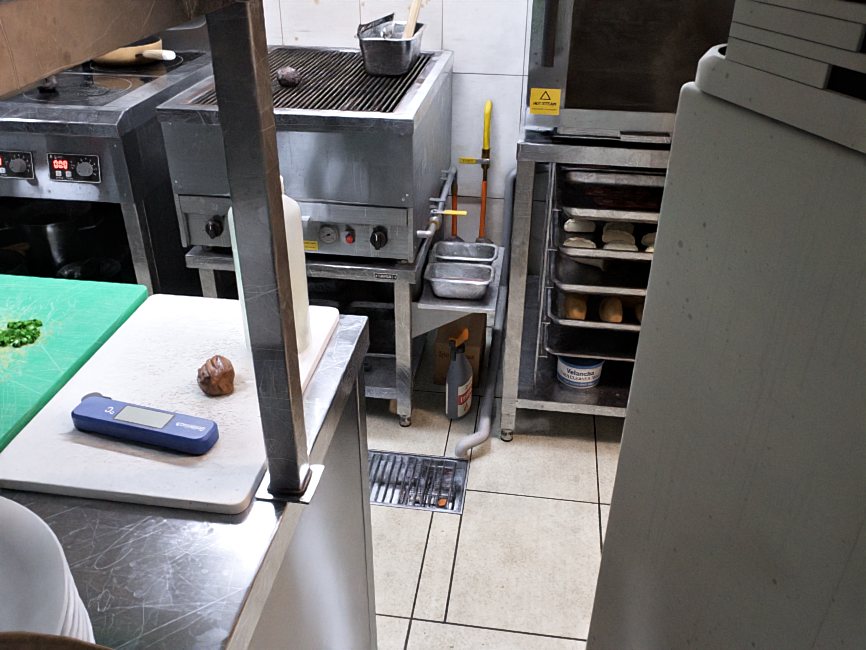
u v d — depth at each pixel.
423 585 1.651
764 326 0.387
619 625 0.594
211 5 0.410
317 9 2.301
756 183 0.375
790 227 0.359
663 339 0.473
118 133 1.757
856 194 0.321
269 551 0.634
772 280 0.376
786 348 0.374
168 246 2.072
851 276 0.330
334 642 0.938
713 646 0.477
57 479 0.682
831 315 0.344
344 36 2.330
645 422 0.509
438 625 1.563
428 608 1.599
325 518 0.843
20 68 0.264
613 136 1.592
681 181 0.430
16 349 0.851
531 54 1.516
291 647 0.746
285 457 0.661
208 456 0.710
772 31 0.349
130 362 0.844
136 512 0.664
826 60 0.323
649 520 0.525
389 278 1.857
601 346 2.013
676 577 0.504
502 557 1.720
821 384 0.357
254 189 0.536
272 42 2.371
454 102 2.384
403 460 2.026
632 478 0.537
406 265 1.867
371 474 2.079
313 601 0.818
